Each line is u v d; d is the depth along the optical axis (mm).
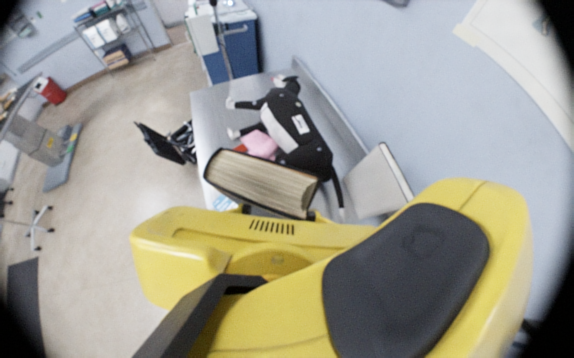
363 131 523
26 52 1155
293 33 702
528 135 130
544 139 109
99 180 1357
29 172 1332
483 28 138
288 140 470
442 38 205
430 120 293
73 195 1260
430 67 250
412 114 332
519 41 102
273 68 1168
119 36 1924
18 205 1108
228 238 102
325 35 508
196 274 68
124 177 1387
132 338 793
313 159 426
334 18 432
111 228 1162
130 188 1341
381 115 426
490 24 126
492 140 185
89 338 713
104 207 1239
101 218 1191
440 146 288
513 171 160
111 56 1915
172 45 2557
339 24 426
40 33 1138
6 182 1133
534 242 129
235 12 986
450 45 198
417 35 245
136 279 1005
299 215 164
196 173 1434
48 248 978
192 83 2004
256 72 1410
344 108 578
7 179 1126
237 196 173
